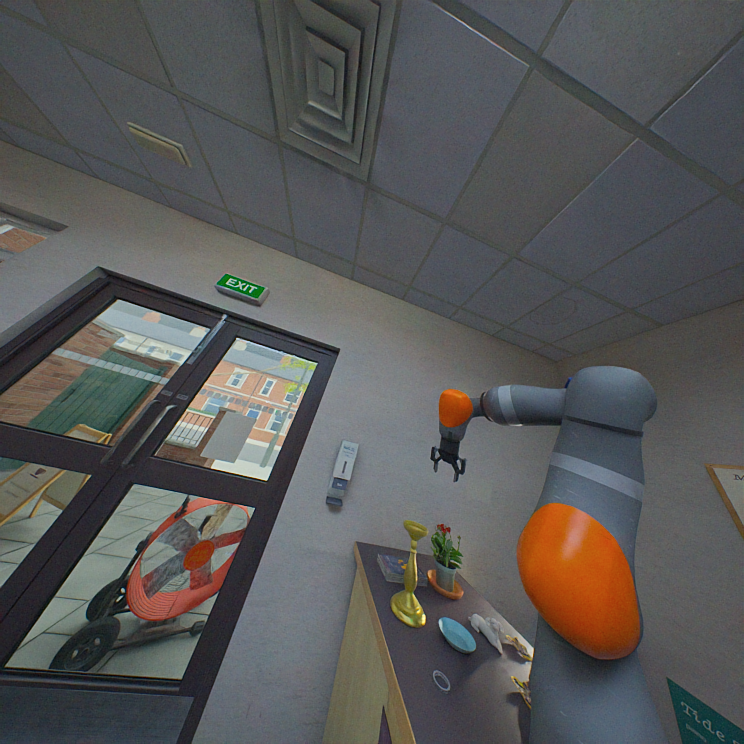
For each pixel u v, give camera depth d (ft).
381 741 1.589
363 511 3.789
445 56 2.480
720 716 3.122
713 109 2.374
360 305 5.901
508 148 3.032
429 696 1.440
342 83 2.860
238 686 2.604
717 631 3.341
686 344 4.630
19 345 3.527
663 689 3.614
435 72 2.597
